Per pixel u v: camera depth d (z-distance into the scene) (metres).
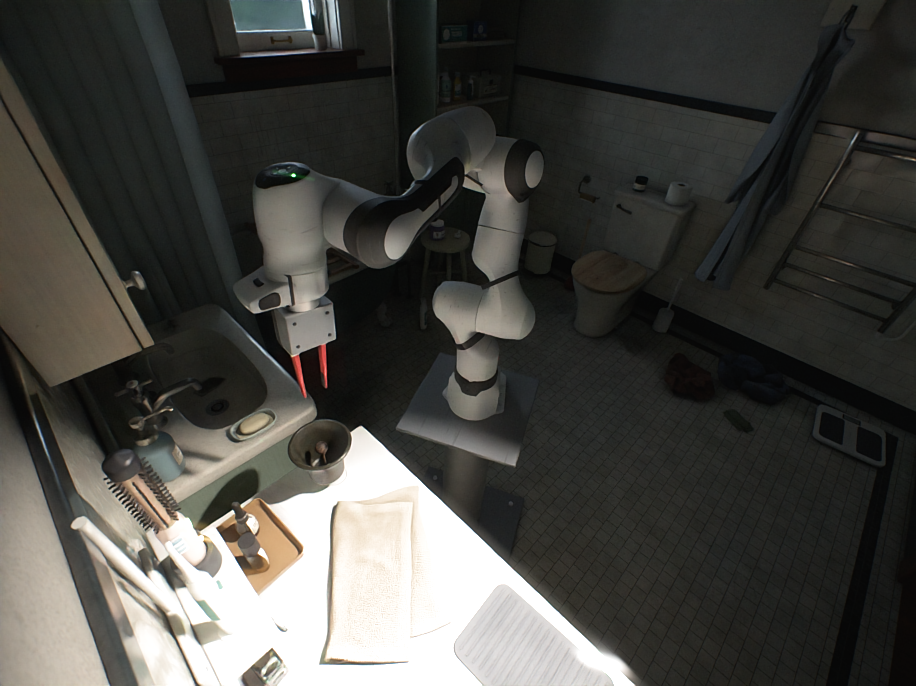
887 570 1.719
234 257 1.613
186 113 1.286
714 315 2.725
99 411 1.004
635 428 2.217
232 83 2.080
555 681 0.698
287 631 0.736
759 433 2.229
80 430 0.798
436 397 1.274
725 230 2.346
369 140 2.776
